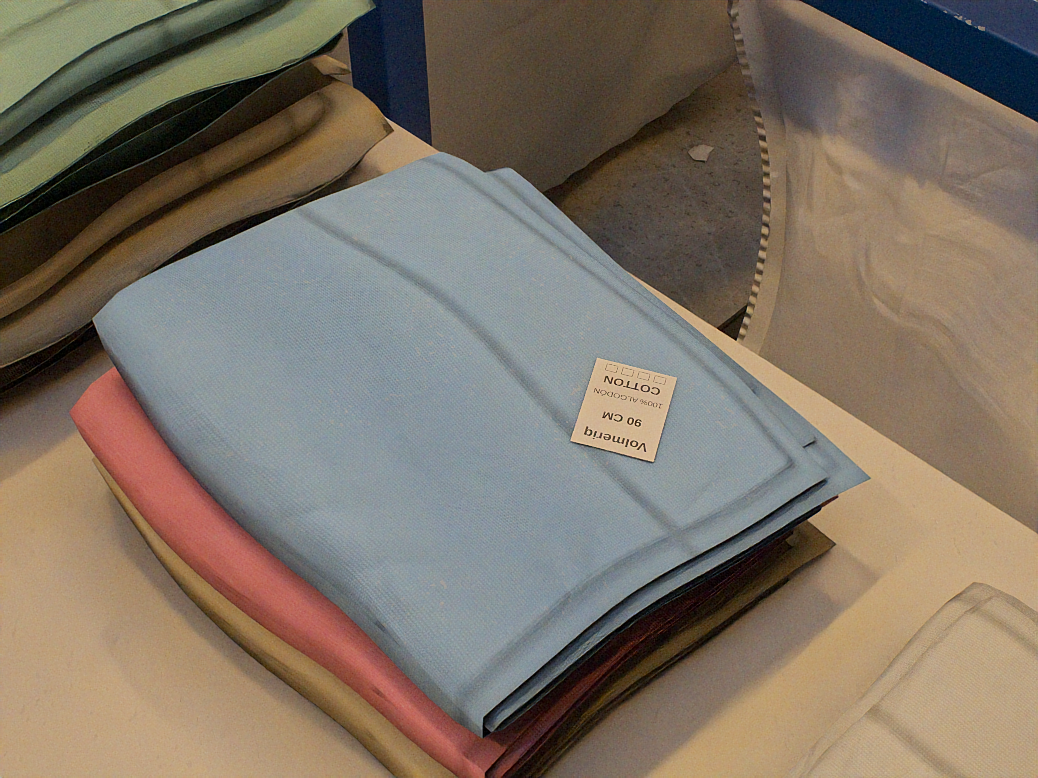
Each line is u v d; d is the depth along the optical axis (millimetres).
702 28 2228
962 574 742
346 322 710
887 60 1265
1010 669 653
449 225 755
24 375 821
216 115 819
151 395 688
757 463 692
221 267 729
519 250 747
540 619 635
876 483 775
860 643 721
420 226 753
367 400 682
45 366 825
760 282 1518
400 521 650
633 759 688
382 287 726
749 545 677
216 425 674
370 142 880
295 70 856
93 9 758
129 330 704
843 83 1304
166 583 746
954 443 1295
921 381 1319
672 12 2188
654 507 671
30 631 732
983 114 1220
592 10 1927
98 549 758
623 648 672
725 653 719
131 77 775
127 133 784
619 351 717
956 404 1276
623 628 652
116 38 762
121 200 811
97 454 734
